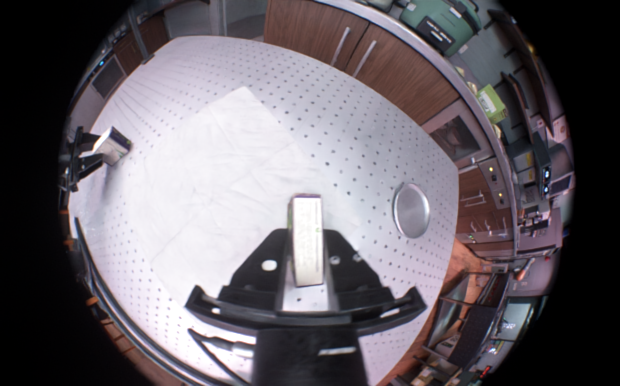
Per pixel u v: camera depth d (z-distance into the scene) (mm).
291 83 255
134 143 138
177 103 183
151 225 130
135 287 78
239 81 228
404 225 233
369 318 67
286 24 339
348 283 81
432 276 234
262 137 211
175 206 152
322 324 55
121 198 110
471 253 1393
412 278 220
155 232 130
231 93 216
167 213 145
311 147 229
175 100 182
